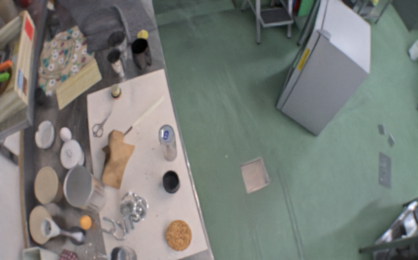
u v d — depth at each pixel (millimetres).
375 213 1768
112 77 1017
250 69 2210
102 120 939
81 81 992
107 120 941
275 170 1879
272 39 2374
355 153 1976
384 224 1727
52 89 977
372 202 1806
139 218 774
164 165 892
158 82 1018
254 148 1935
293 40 2399
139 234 795
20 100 435
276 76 2205
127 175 868
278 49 2330
